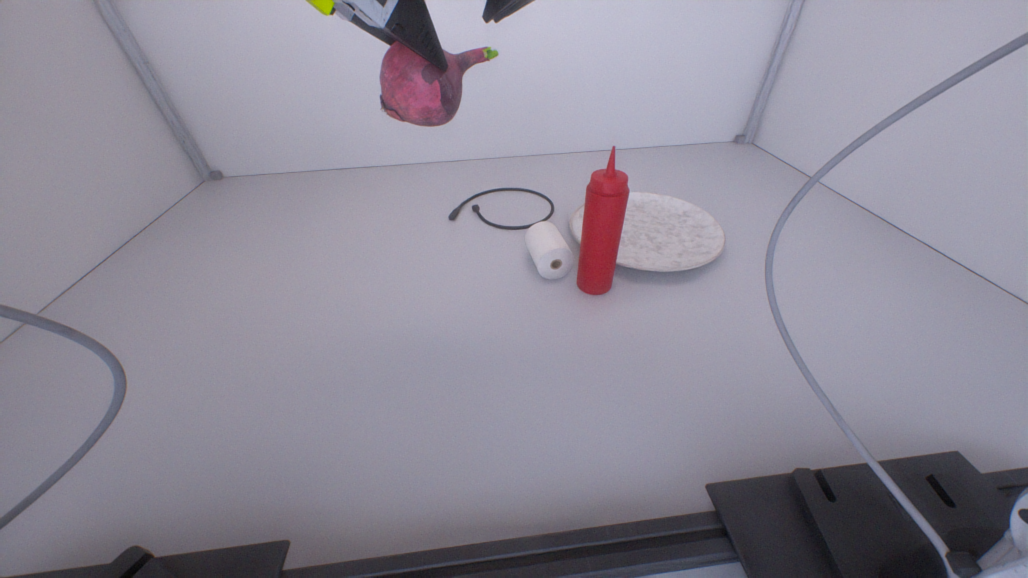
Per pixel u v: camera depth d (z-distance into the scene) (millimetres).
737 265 590
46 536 325
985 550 206
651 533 287
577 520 323
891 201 665
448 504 335
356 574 273
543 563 275
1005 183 518
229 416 410
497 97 872
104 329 520
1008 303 509
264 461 370
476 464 362
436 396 422
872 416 388
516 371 445
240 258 645
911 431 375
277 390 434
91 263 631
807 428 380
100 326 525
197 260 644
